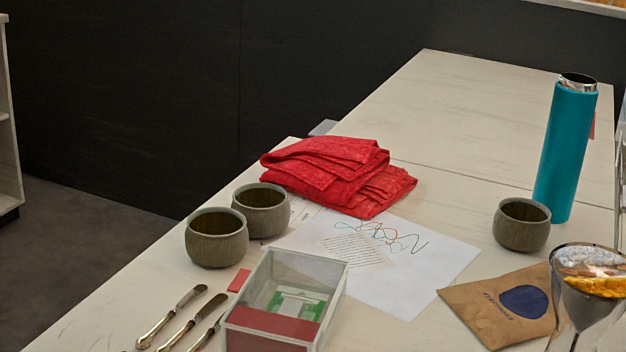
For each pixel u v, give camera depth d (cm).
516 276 94.1
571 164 105.9
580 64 192.1
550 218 100.9
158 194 280.6
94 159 288.7
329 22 220.4
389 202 112.7
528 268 95.4
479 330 83.4
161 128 266.4
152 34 251.0
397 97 164.8
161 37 249.9
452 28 204.4
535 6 191.3
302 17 223.6
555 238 106.6
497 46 200.7
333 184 111.8
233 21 234.8
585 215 114.3
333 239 102.8
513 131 149.0
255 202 107.3
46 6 267.7
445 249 102.0
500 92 174.2
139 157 277.2
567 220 111.6
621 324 86.1
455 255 100.6
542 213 104.6
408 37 211.4
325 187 111.0
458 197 118.1
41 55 279.1
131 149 277.4
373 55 218.6
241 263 95.8
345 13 216.9
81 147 289.4
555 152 106.1
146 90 262.3
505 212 107.1
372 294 90.6
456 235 106.1
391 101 161.9
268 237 101.1
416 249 101.6
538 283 91.6
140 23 251.4
